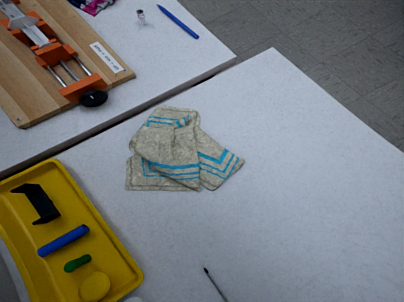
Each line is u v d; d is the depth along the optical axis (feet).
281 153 1.657
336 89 4.452
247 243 1.500
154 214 1.558
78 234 1.421
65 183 1.615
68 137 1.648
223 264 1.469
